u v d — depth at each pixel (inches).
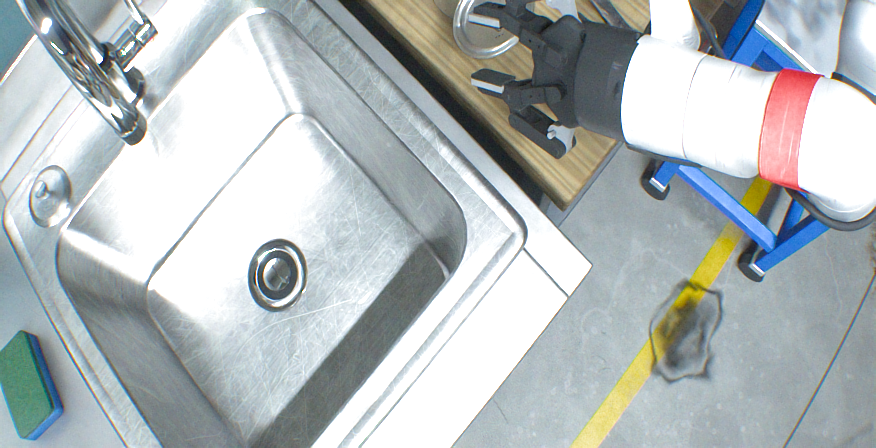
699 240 62.59
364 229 37.23
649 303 61.36
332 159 38.25
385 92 29.08
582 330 61.01
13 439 25.94
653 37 19.04
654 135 18.58
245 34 31.37
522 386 60.01
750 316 60.66
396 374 26.29
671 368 59.79
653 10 18.89
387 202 37.52
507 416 59.43
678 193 63.76
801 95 15.30
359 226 37.28
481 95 29.89
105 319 29.66
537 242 27.45
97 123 29.35
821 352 59.44
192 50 30.01
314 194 37.80
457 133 28.66
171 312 36.44
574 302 61.63
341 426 25.87
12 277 27.79
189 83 30.22
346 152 38.17
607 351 60.47
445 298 26.93
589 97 19.55
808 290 60.97
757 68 66.76
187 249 37.28
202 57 29.98
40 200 28.21
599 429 58.83
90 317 28.05
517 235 27.38
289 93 36.89
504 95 23.15
